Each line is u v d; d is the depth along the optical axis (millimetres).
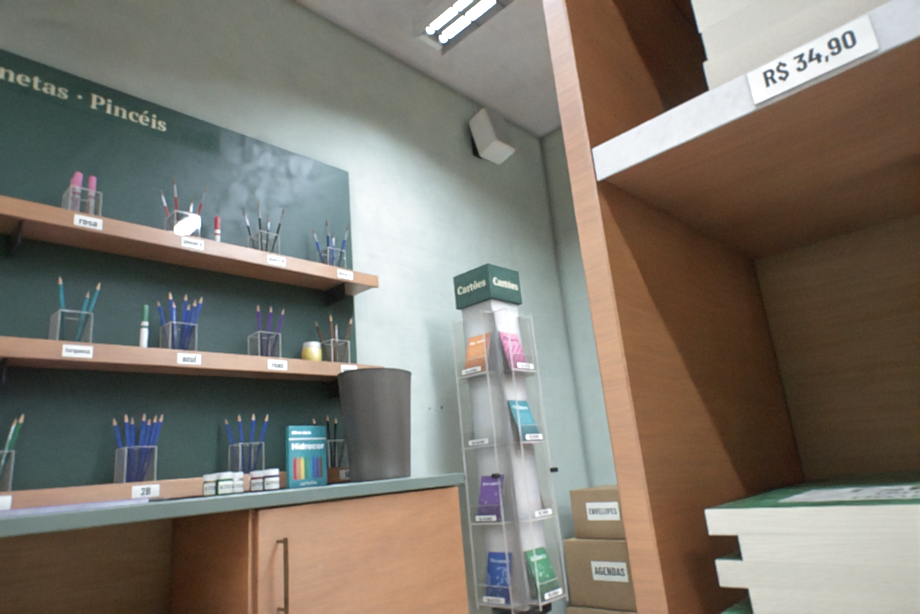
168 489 1386
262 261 1718
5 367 1247
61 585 1302
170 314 1533
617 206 434
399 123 2560
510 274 2215
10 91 1485
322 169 2156
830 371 584
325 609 1276
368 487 1419
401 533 1469
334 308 2038
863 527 297
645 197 462
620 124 477
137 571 1412
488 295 2109
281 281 1896
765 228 553
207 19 1984
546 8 470
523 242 3024
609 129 459
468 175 2827
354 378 1601
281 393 1813
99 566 1360
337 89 2341
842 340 580
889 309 557
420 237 2473
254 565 1209
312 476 1579
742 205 495
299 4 2308
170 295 1534
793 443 593
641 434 374
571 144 435
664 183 441
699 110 371
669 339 441
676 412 418
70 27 1651
